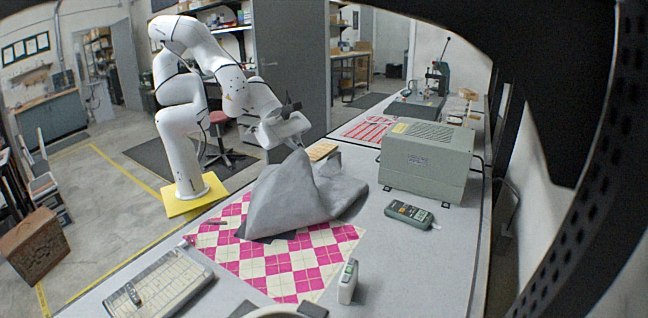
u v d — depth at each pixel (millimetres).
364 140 1204
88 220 1807
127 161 2841
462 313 436
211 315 446
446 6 201
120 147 3264
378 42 7539
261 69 2179
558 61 169
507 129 773
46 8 3029
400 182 814
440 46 2178
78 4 3646
